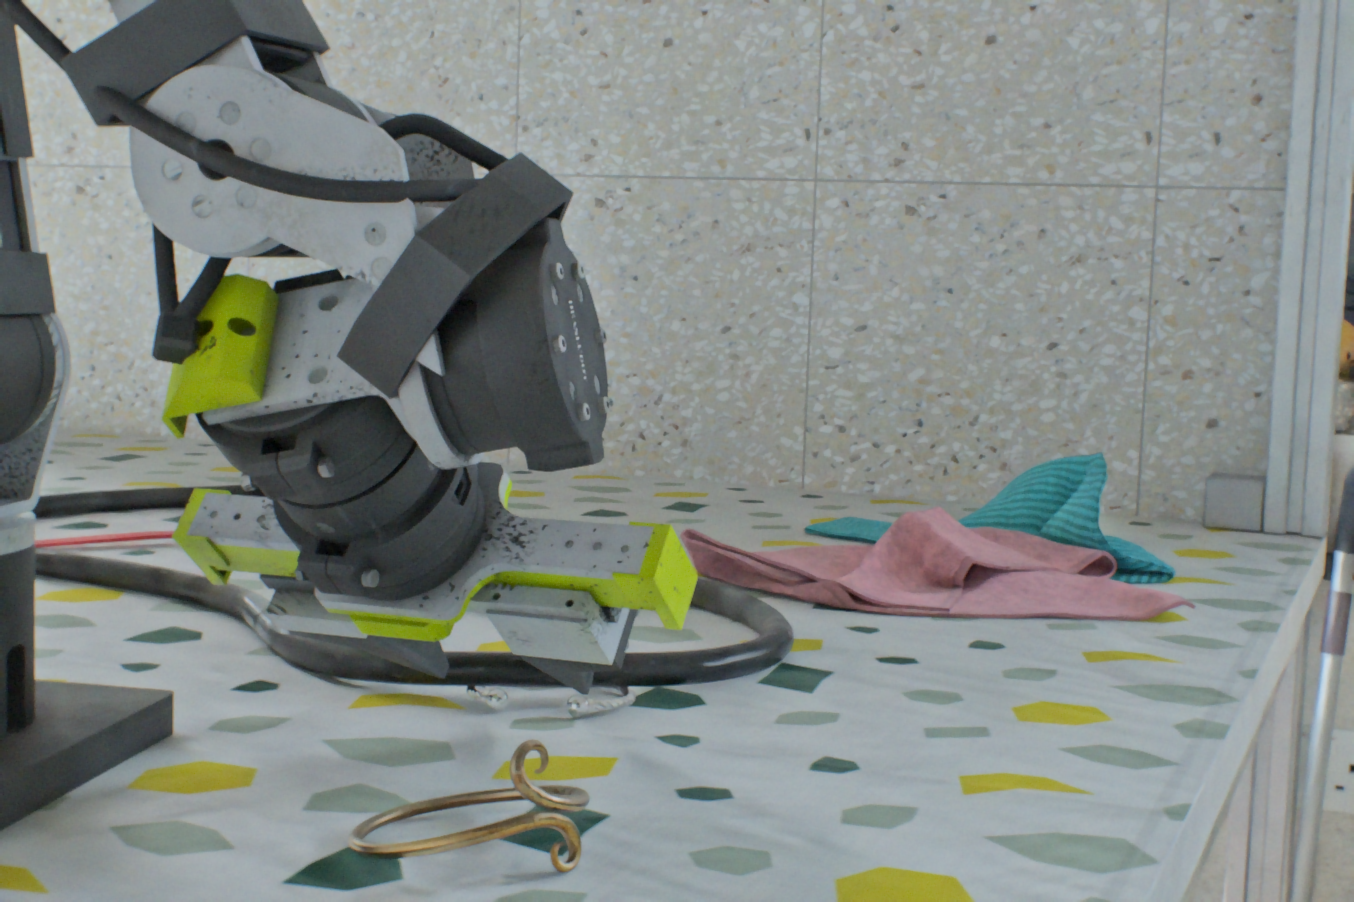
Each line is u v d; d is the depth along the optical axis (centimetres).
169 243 57.9
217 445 57.7
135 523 119.2
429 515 60.8
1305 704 203.3
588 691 71.9
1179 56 135.1
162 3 55.6
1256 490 132.0
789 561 106.7
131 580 96.0
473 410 55.8
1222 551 123.1
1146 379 137.9
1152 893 56.4
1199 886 209.3
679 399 151.6
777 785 65.4
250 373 56.2
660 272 151.2
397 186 54.2
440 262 54.3
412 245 54.4
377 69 159.2
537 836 58.9
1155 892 57.1
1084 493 112.3
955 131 141.5
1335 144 128.0
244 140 55.4
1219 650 91.2
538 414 55.3
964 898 54.5
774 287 147.8
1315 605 202.0
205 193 55.8
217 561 69.2
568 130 153.2
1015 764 69.2
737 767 67.6
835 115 144.8
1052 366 140.3
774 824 61.0
